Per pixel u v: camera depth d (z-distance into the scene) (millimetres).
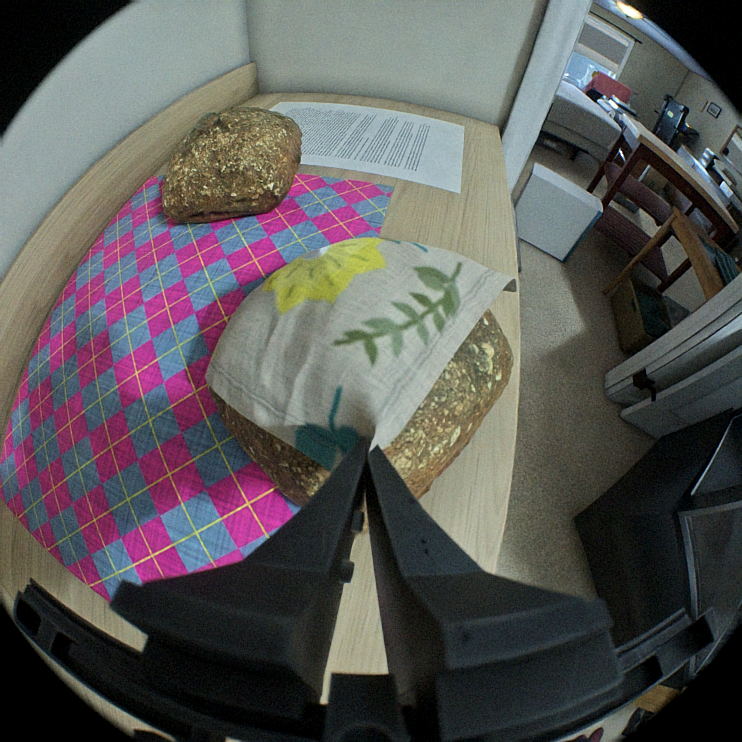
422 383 118
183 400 192
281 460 128
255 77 394
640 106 2543
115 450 171
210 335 214
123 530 149
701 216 1960
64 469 155
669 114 1922
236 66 343
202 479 174
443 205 298
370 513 85
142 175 284
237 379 131
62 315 207
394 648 52
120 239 250
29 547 116
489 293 141
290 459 127
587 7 142
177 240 251
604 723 488
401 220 281
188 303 223
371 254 133
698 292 1822
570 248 1471
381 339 117
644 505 641
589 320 1425
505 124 423
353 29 305
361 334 116
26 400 168
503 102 387
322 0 246
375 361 113
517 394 219
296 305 126
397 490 75
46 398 173
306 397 117
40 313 195
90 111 151
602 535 770
